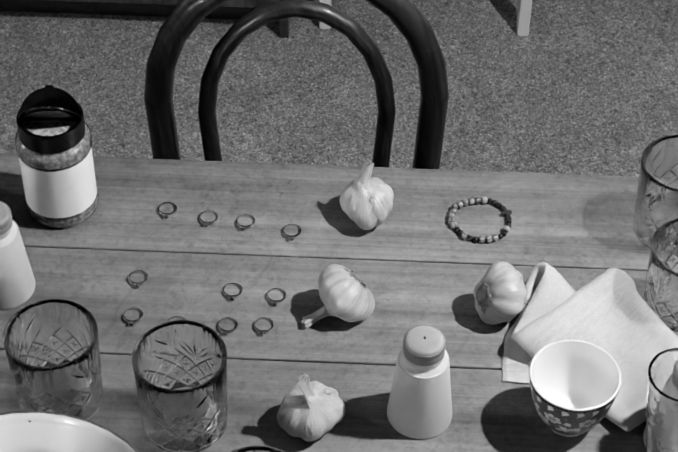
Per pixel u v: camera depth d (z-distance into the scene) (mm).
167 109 1975
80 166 1738
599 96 3086
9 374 1649
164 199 1821
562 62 3152
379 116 1996
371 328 1696
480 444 1597
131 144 2983
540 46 3184
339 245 1776
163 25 1919
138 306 1713
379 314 1709
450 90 3093
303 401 1575
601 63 3151
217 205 1815
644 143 3000
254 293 1727
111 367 1657
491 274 1675
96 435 1513
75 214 1775
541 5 3270
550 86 3104
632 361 1649
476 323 1702
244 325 1697
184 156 2963
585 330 1658
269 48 3171
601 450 1593
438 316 1708
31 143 1708
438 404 1575
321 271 1750
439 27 3220
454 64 3145
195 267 1751
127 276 1742
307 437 1575
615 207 1820
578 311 1667
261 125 3021
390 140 2015
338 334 1690
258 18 1910
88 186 1767
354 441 1597
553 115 3049
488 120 3037
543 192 1835
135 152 2968
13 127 3010
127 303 1716
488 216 1808
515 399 1635
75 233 1784
